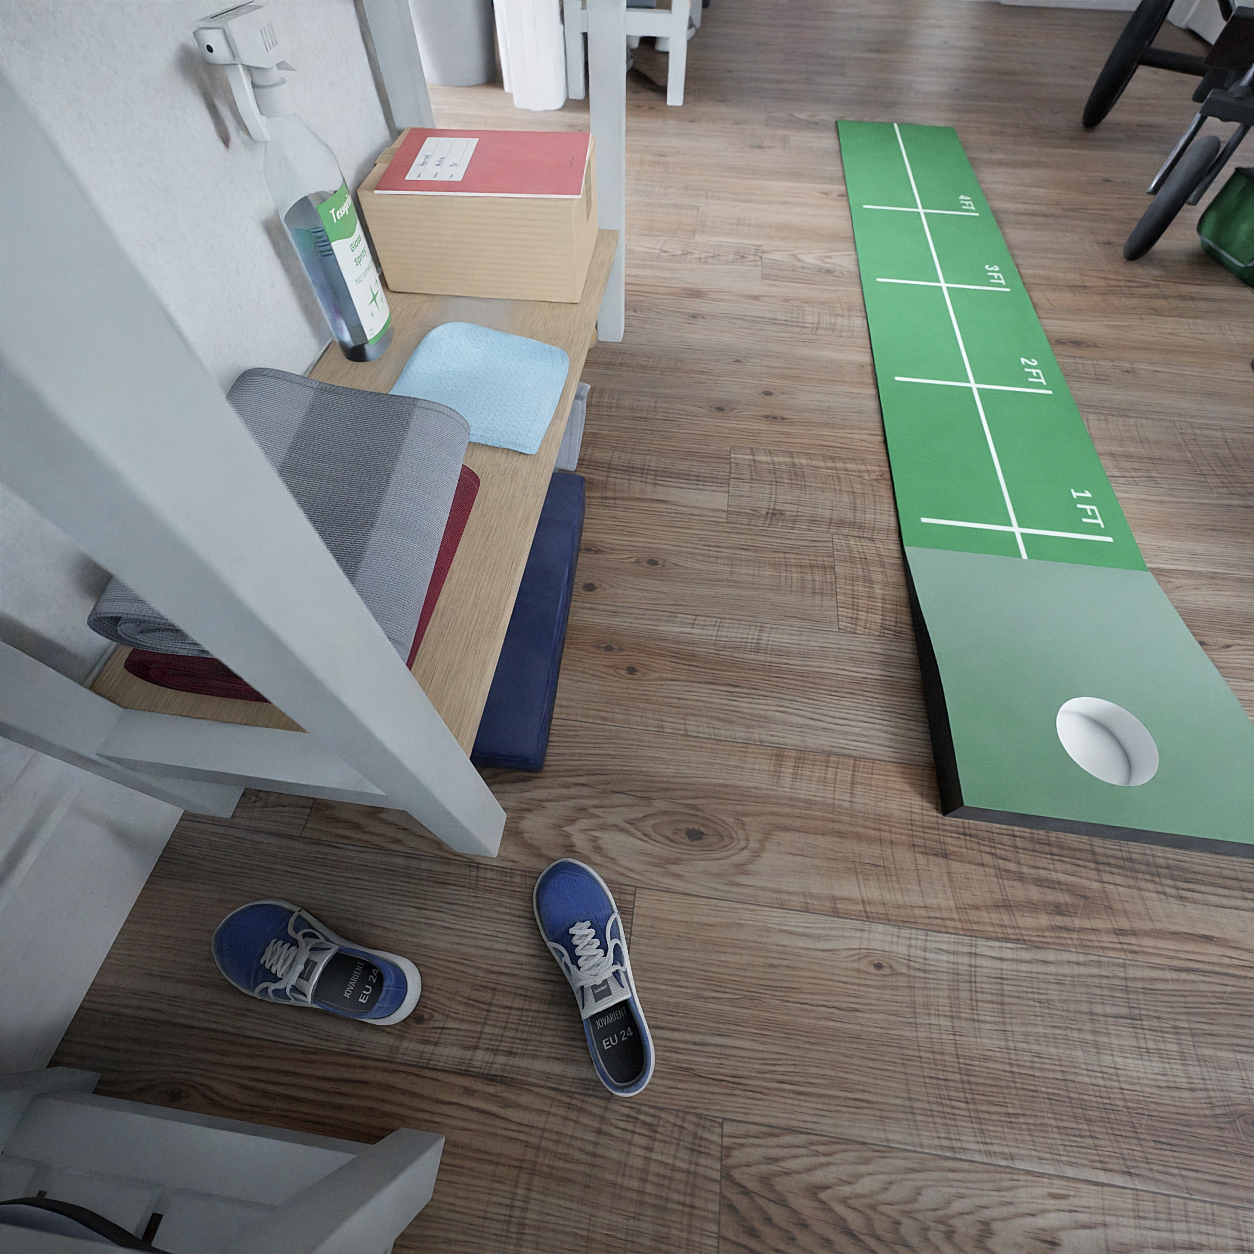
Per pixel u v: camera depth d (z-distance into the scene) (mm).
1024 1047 460
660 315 1012
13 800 409
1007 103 1584
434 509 438
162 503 143
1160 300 1054
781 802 561
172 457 144
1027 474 799
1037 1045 460
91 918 468
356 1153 380
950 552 722
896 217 1205
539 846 537
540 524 661
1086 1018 470
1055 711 572
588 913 477
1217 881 527
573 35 1464
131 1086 441
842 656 649
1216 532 754
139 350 132
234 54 428
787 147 1409
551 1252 396
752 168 1342
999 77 1698
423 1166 381
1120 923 508
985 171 1346
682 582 702
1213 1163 424
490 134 713
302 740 412
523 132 717
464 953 491
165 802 528
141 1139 381
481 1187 413
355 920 503
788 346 966
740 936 499
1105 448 838
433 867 527
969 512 760
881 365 930
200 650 382
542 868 527
